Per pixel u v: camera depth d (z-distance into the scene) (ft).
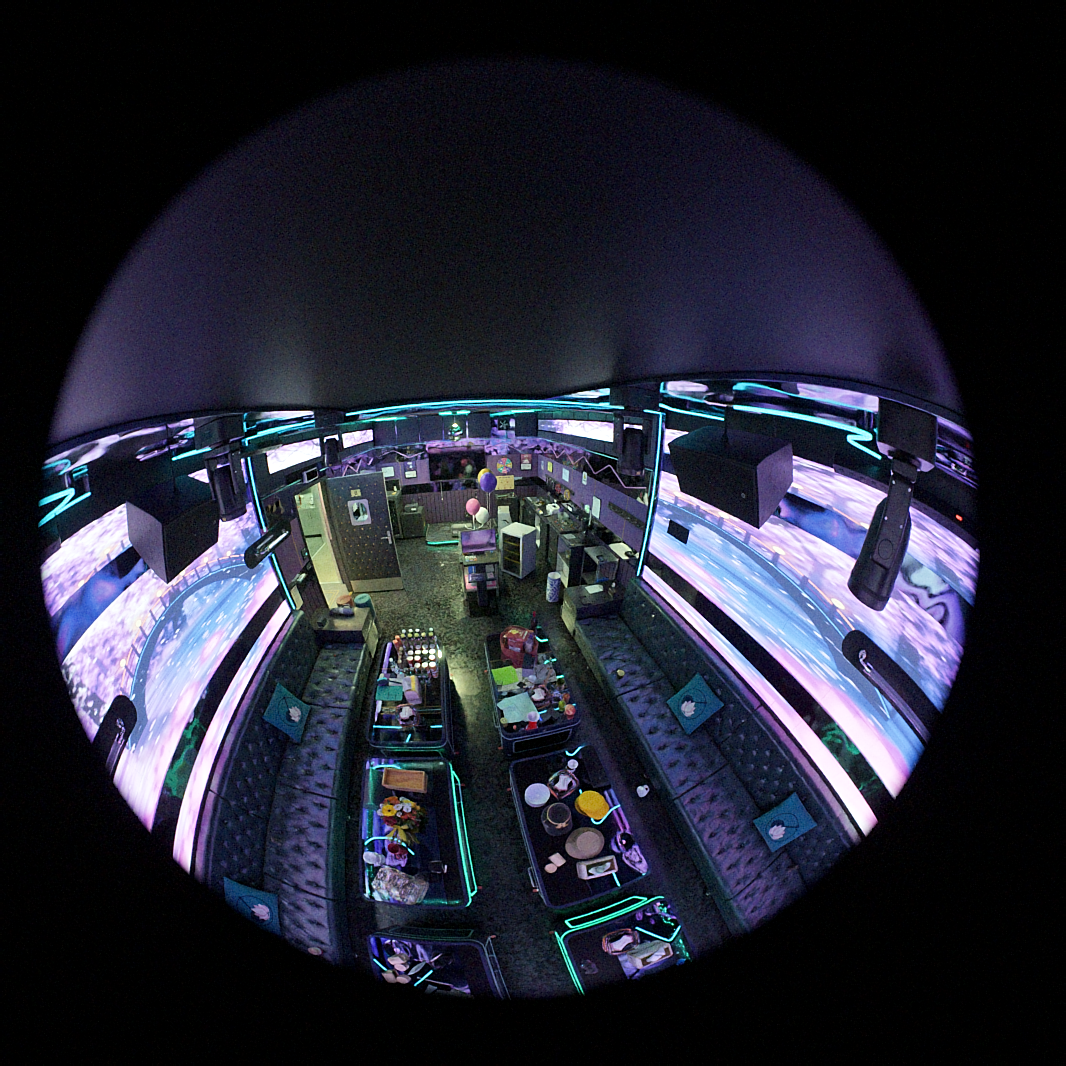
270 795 2.605
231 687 3.678
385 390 4.180
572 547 13.343
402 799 3.450
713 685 5.420
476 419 20.882
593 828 3.022
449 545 20.281
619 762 5.787
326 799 3.287
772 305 0.518
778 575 4.186
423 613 12.984
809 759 1.728
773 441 3.017
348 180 0.180
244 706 3.734
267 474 6.812
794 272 0.250
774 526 4.321
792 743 2.423
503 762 6.186
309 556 9.707
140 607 1.474
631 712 6.318
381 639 11.027
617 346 1.876
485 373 3.508
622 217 0.397
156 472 2.166
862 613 1.768
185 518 2.187
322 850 1.865
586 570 14.073
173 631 2.310
